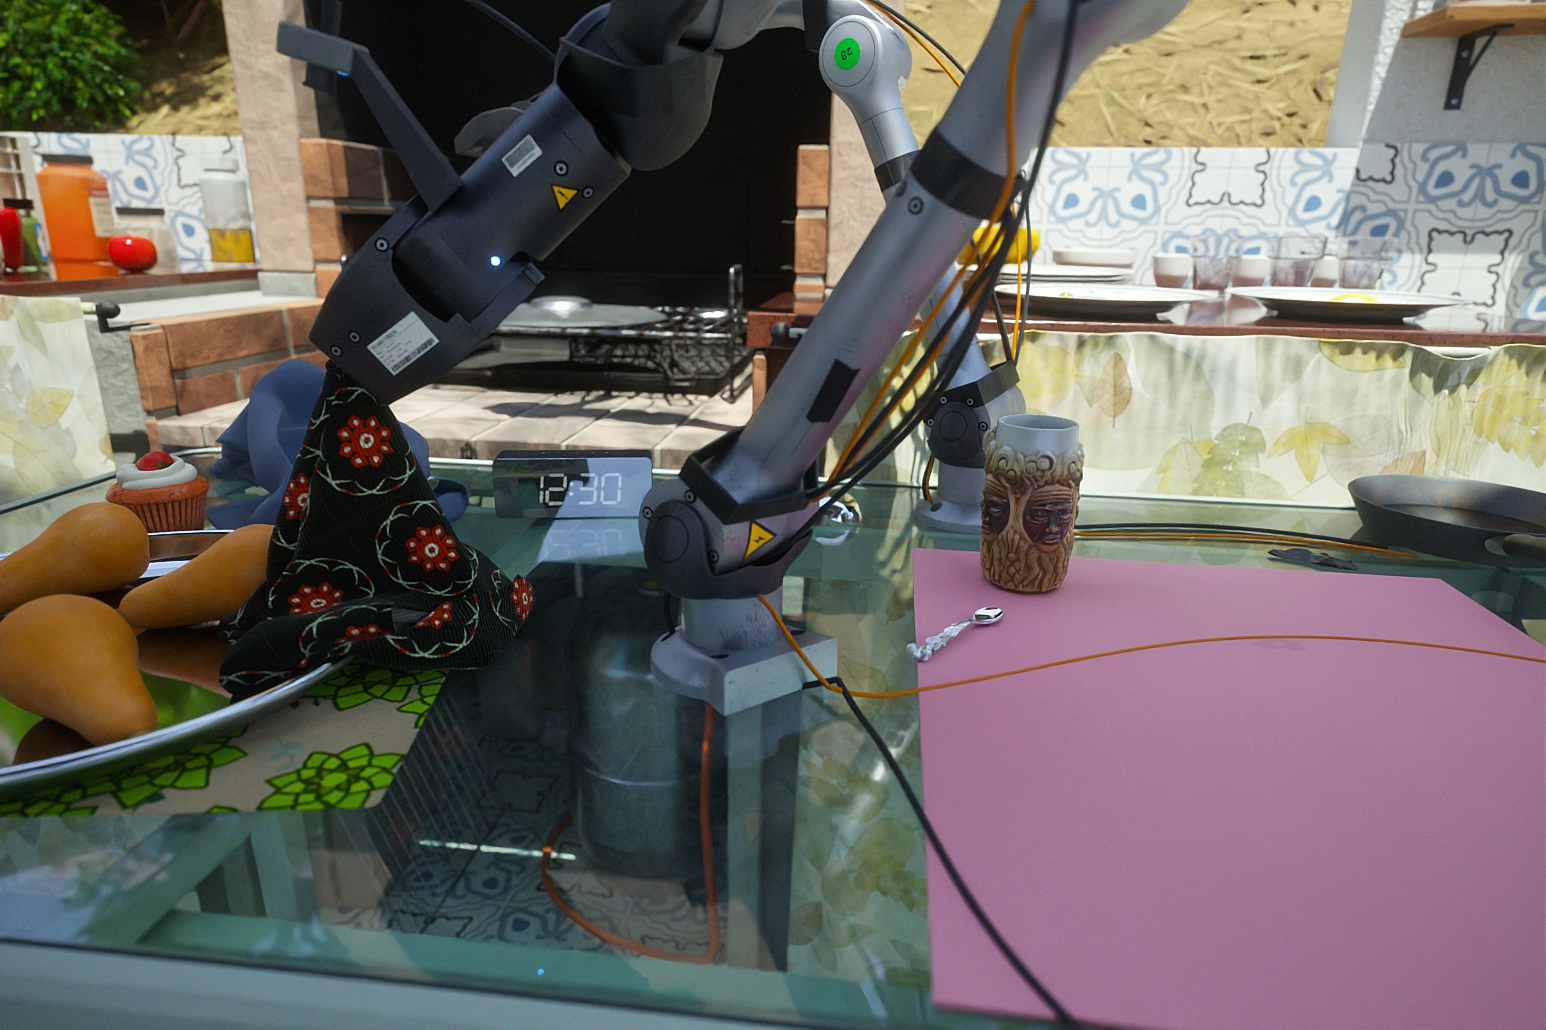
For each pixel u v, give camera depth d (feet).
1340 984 1.195
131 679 1.673
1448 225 5.285
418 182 1.725
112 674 1.658
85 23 7.176
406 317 1.830
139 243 4.880
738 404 4.558
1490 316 3.831
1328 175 5.262
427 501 2.013
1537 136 5.126
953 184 1.447
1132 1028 1.127
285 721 1.768
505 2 6.065
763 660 1.843
